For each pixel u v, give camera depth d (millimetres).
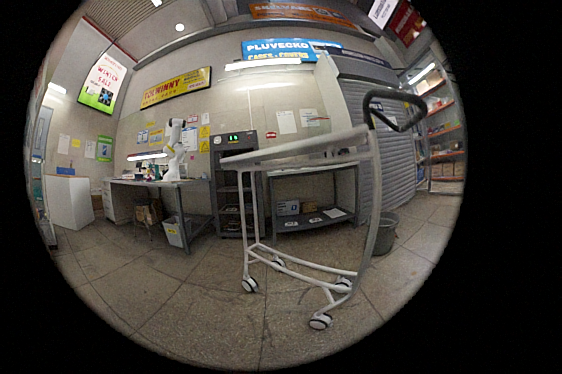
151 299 291
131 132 2337
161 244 1041
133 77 2723
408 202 784
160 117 2214
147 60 2527
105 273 270
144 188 1939
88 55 939
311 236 1133
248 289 516
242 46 2101
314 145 358
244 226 762
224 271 746
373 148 271
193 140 2016
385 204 950
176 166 1263
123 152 2316
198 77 2128
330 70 1318
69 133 983
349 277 303
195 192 1897
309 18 2021
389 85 1057
